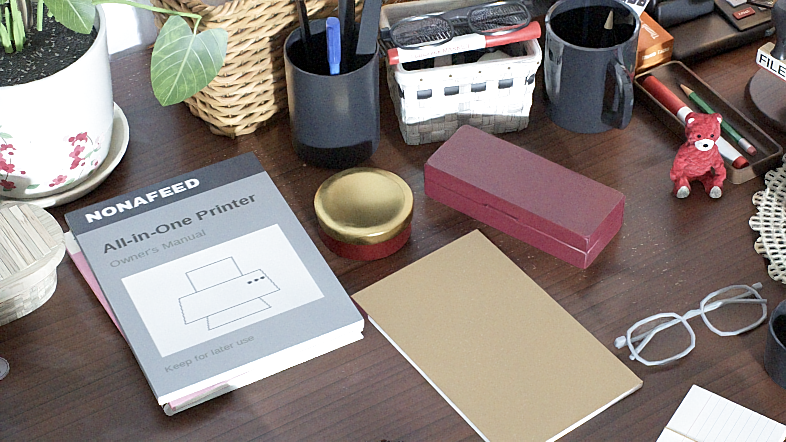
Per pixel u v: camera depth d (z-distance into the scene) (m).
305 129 1.341
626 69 1.352
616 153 1.374
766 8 1.353
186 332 1.199
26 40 1.302
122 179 1.360
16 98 1.240
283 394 1.186
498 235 1.305
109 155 1.374
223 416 1.172
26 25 1.306
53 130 1.277
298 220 1.320
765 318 1.231
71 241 1.283
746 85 1.429
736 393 1.181
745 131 1.384
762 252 1.286
